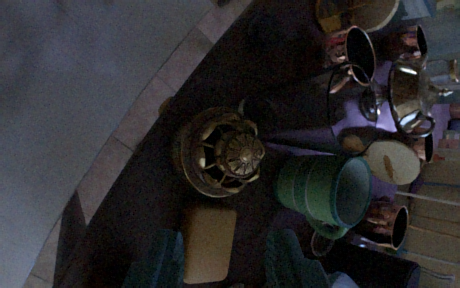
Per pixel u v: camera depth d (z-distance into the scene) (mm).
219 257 279
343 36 329
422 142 530
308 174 318
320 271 84
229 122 261
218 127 243
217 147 229
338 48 330
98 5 225
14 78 182
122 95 247
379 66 580
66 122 213
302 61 386
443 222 1582
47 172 202
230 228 288
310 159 338
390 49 564
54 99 205
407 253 1630
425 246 1619
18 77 184
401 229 484
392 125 623
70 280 207
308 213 326
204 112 247
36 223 193
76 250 215
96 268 224
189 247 259
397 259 383
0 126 175
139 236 254
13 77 181
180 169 261
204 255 267
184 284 284
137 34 253
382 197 560
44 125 200
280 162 379
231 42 324
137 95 256
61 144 210
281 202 366
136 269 77
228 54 322
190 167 239
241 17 335
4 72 176
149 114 1003
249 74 343
